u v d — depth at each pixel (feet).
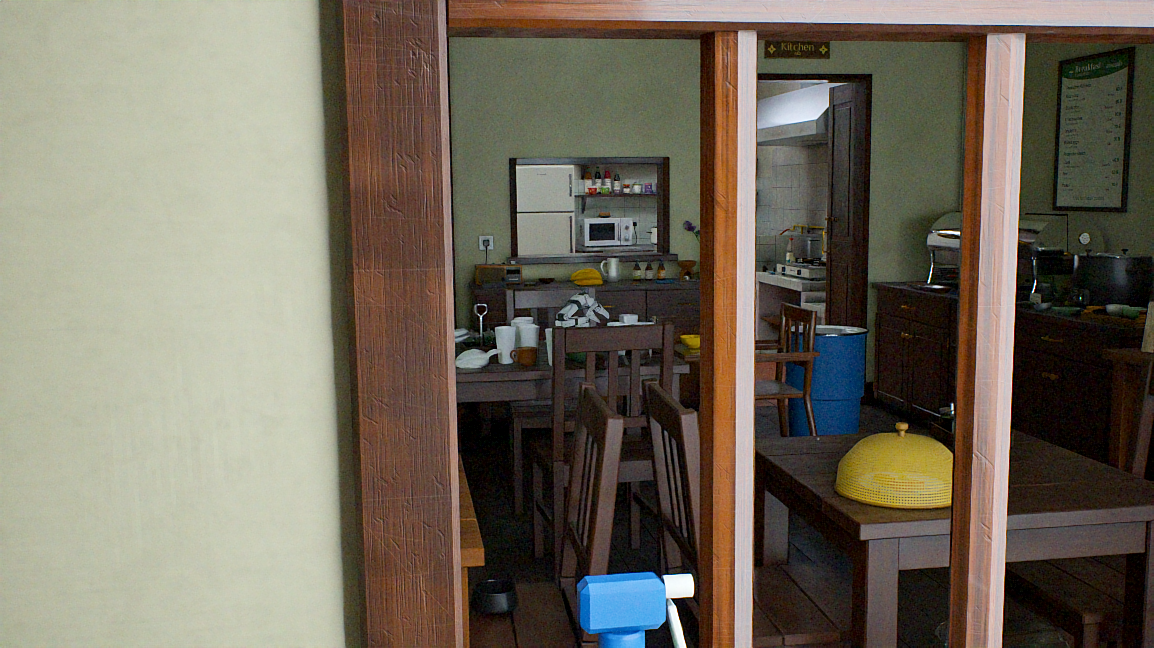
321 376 1.381
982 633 1.703
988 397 1.656
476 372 13.045
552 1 1.456
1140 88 17.327
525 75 21.239
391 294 1.350
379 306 1.349
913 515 7.142
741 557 1.622
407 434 1.375
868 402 23.209
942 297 19.516
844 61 22.242
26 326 1.316
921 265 23.068
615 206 35.288
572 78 21.394
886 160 22.652
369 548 1.385
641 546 14.113
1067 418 16.087
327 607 1.419
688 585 2.491
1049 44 19.677
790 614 7.972
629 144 21.739
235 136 1.328
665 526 8.716
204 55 1.311
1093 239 17.973
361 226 1.334
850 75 22.269
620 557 13.701
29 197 1.299
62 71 1.288
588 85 21.461
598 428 7.595
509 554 13.868
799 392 14.610
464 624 6.738
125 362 1.340
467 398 13.170
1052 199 19.745
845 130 23.576
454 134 21.160
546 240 32.999
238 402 1.368
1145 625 7.531
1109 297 16.470
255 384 1.369
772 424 21.322
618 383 13.452
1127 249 16.836
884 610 7.192
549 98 21.370
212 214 1.335
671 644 8.849
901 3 1.534
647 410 8.586
